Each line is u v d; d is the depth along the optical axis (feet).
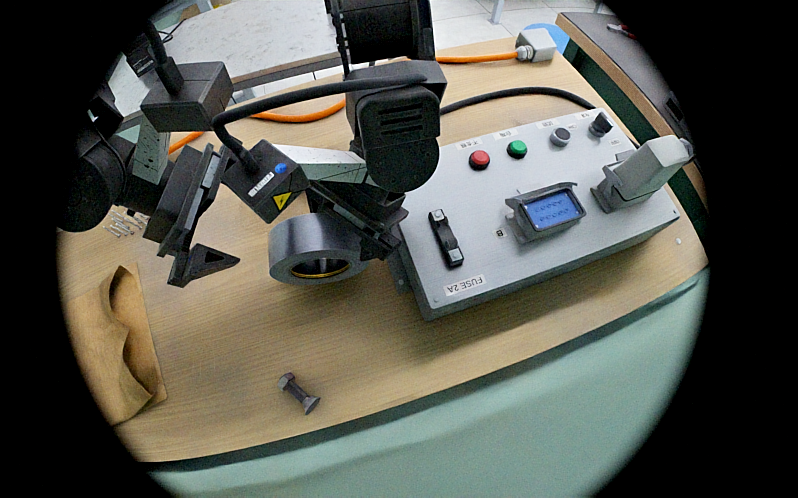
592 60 2.290
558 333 1.243
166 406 1.210
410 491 0.497
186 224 0.771
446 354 1.244
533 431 0.580
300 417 1.178
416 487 0.507
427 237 1.160
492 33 6.210
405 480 0.558
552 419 0.603
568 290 1.314
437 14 6.622
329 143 1.741
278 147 0.644
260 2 2.437
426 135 0.644
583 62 2.547
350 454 0.896
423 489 0.489
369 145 0.641
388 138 0.637
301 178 0.624
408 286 1.361
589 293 1.300
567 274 1.344
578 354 1.205
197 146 1.818
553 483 0.350
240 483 0.832
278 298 1.386
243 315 1.363
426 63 0.693
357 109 0.628
